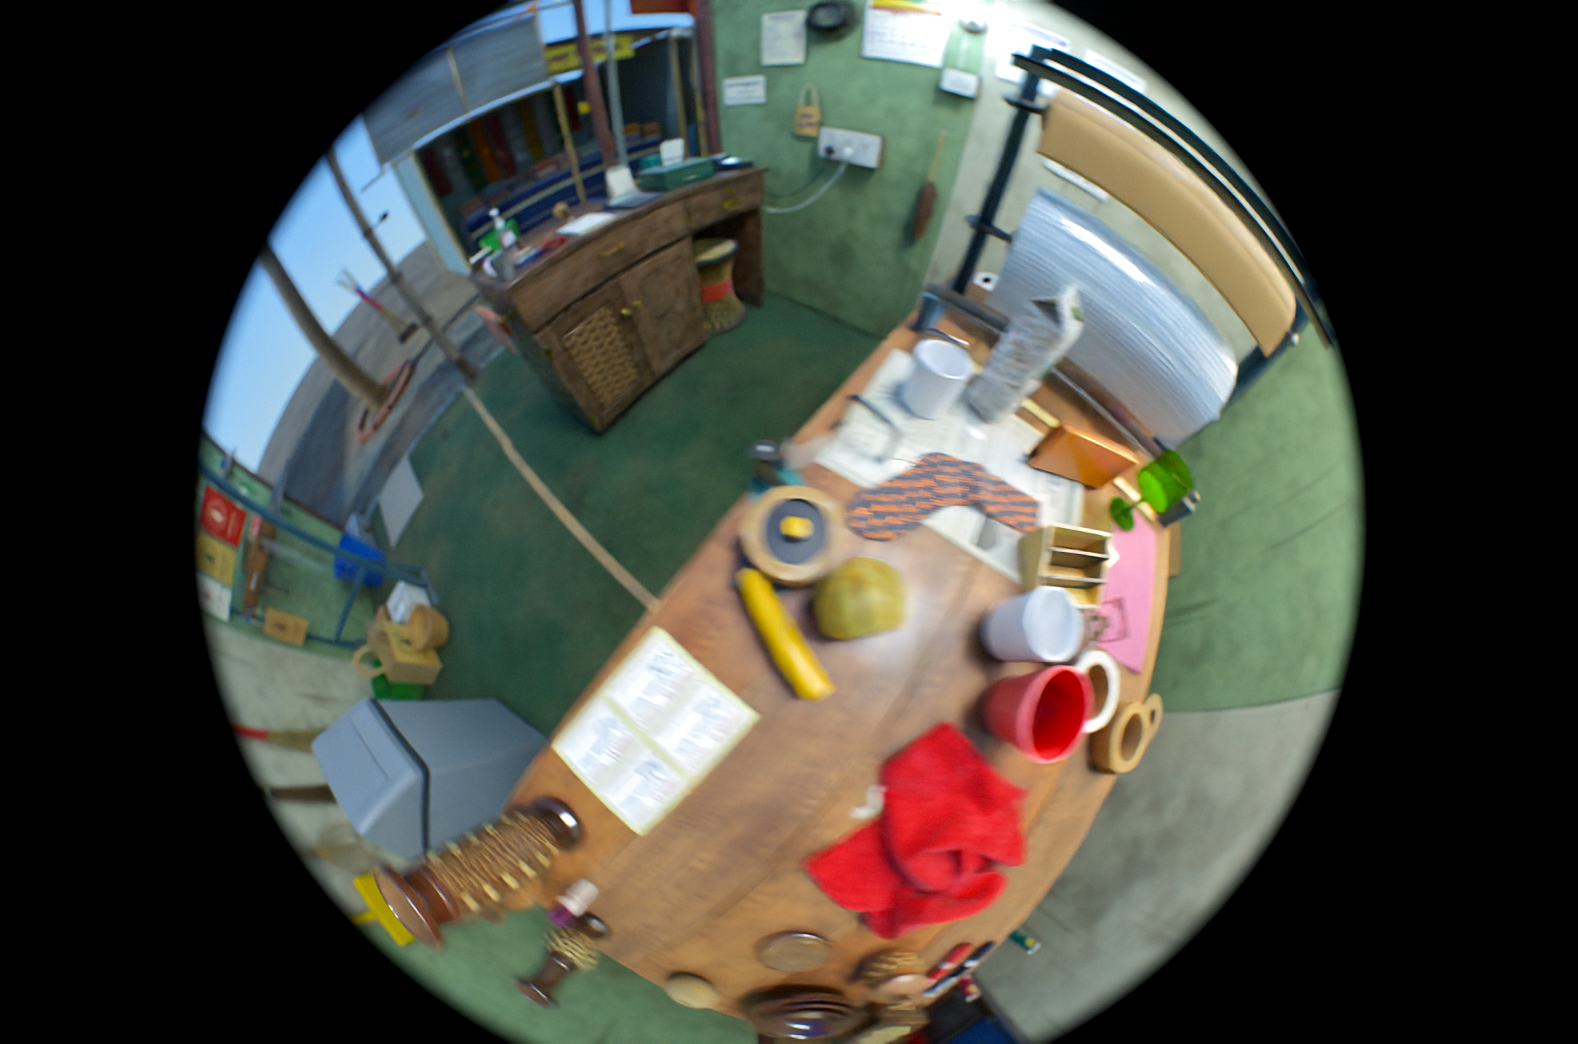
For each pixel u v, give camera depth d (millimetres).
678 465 1364
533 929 396
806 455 450
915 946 188
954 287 617
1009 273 404
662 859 257
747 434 1420
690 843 269
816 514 366
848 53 402
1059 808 257
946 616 371
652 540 1242
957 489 428
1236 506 421
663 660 350
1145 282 243
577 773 292
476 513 1281
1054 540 380
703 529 1260
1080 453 379
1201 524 589
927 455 447
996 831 240
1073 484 442
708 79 650
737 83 657
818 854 263
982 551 400
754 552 343
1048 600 303
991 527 413
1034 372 352
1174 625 576
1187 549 633
